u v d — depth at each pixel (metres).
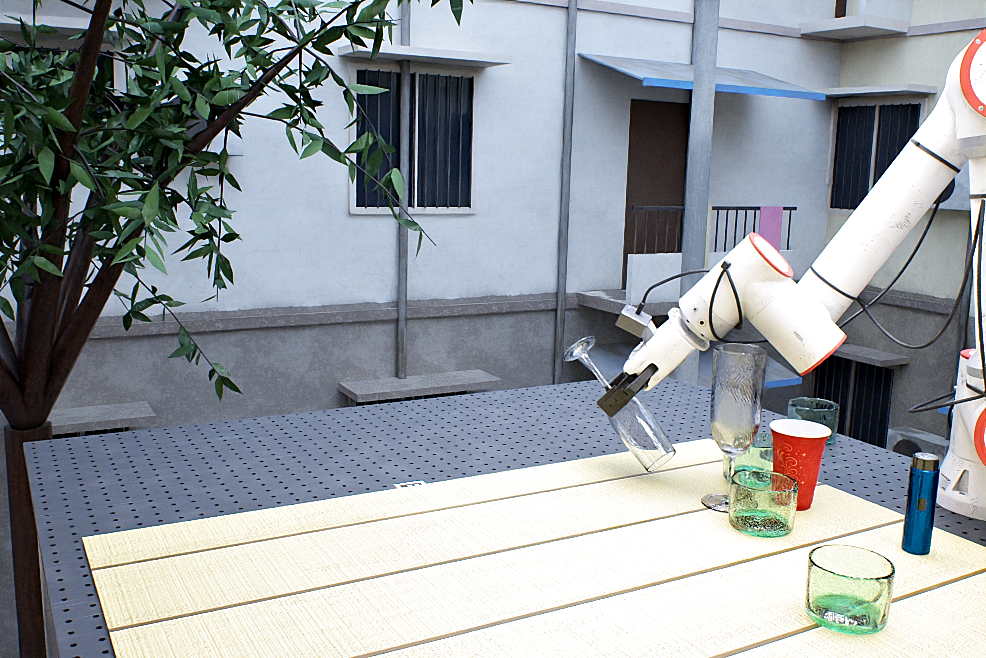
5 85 5.029
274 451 1.440
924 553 1.099
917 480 1.089
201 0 5.252
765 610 0.954
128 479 1.296
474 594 0.975
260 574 1.006
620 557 1.077
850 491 1.327
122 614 0.908
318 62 4.909
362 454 1.438
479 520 1.177
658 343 1.279
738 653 0.868
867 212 1.257
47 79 5.415
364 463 1.396
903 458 1.487
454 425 1.610
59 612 0.914
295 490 1.274
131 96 5.031
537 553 1.082
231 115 4.877
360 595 0.965
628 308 1.331
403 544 1.097
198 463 1.373
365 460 1.410
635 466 1.405
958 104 1.088
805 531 1.167
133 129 4.552
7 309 4.258
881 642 0.893
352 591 0.973
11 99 3.663
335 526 1.145
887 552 1.107
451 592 0.978
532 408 1.735
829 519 1.209
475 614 0.931
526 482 1.322
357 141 4.833
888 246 1.256
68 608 0.923
